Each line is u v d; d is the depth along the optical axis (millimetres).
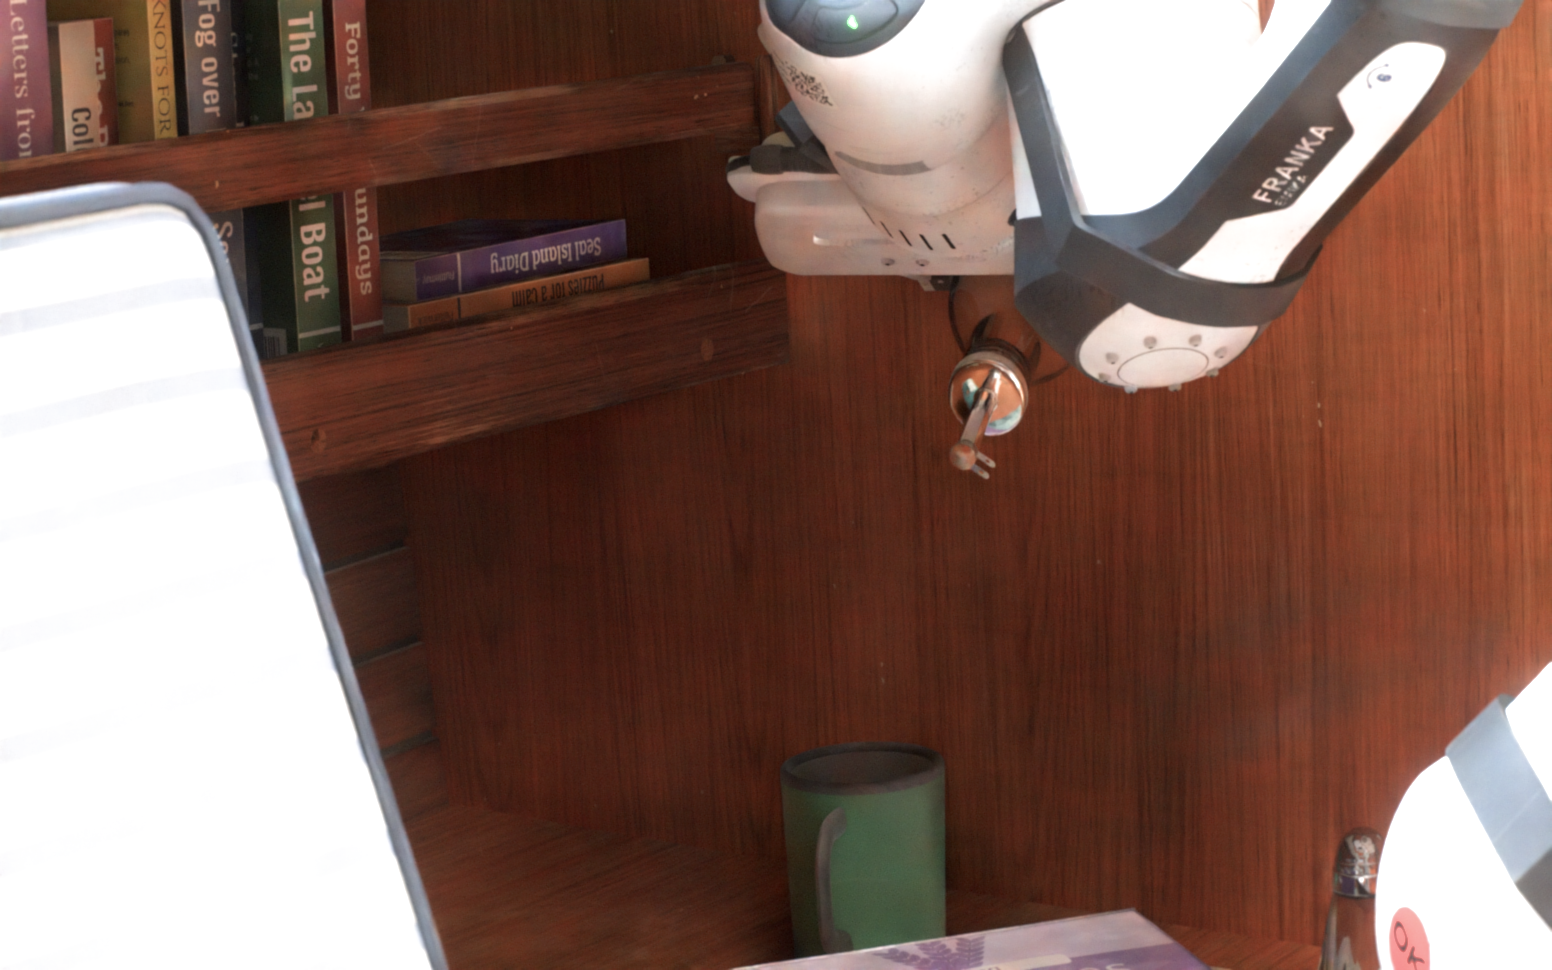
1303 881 1607
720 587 1819
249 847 749
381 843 788
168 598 754
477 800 1959
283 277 1536
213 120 1487
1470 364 1516
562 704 1905
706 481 1816
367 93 1566
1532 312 1492
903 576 1739
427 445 1548
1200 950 1614
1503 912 899
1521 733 925
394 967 774
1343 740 1584
